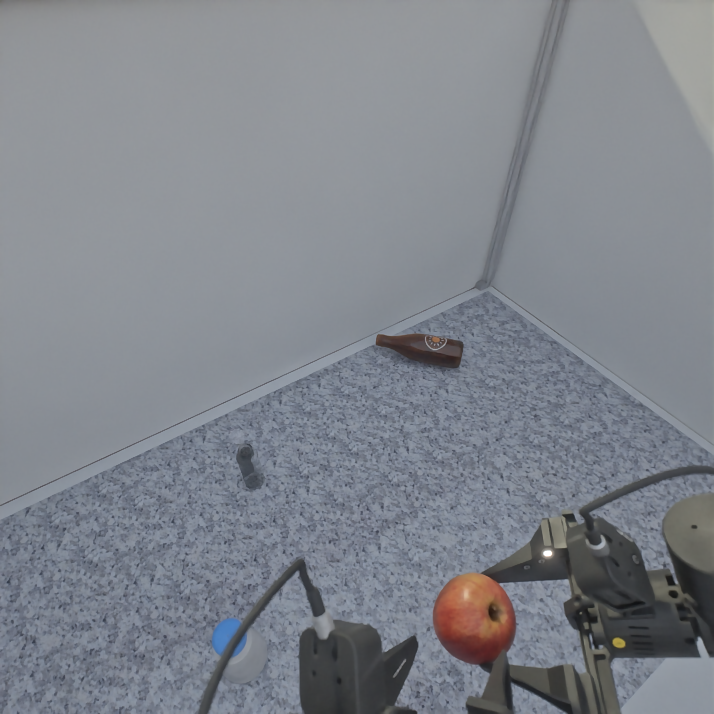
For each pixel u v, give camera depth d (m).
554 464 0.801
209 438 0.839
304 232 0.751
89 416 0.740
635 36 0.678
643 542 0.707
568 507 0.746
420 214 0.876
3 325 0.580
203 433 0.847
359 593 0.657
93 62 0.470
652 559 0.689
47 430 0.712
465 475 0.786
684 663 0.599
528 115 0.860
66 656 0.604
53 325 0.615
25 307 0.581
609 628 0.328
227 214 0.656
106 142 0.519
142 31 0.476
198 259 0.674
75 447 0.763
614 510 0.743
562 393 0.911
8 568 0.682
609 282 0.874
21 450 0.708
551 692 0.323
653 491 0.765
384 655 0.370
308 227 0.749
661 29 0.649
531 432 0.847
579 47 0.750
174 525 0.726
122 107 0.507
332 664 0.261
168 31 0.488
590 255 0.885
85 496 0.761
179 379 0.797
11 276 0.550
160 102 0.524
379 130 0.710
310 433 0.846
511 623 0.377
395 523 0.728
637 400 0.899
